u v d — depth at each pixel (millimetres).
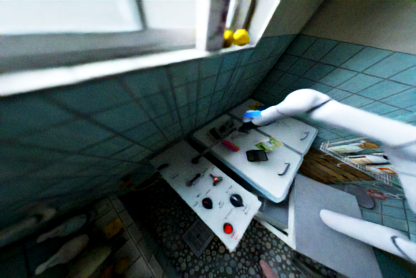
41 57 159
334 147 785
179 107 385
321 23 496
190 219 839
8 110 133
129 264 459
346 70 545
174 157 530
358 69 519
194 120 577
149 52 241
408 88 471
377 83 513
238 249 757
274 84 817
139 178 788
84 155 271
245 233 813
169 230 789
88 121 209
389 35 417
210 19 228
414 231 659
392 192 814
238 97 787
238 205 411
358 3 413
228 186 465
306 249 420
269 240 799
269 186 520
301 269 672
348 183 1010
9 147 162
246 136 712
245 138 701
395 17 389
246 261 723
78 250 414
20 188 228
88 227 520
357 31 454
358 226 386
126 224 546
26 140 169
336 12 454
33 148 184
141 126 325
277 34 423
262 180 535
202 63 283
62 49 167
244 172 554
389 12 389
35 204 287
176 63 233
